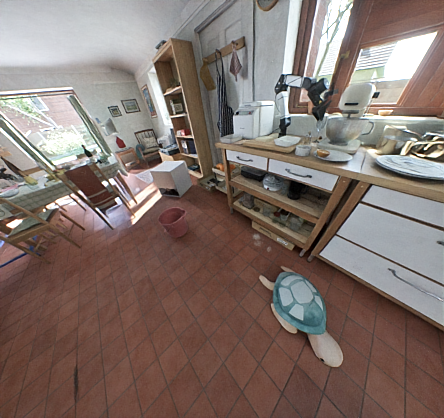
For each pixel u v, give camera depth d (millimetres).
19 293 1081
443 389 502
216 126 1932
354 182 885
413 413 472
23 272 1264
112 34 1608
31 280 1181
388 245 587
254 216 1365
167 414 552
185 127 2423
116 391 616
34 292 1081
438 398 487
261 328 792
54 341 796
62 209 2307
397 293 658
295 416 515
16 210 1013
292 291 784
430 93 635
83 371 680
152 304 959
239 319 845
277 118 1213
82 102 2520
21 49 1493
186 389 613
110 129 3057
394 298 685
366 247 673
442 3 489
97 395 606
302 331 752
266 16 836
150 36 1651
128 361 709
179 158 2739
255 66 1080
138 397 599
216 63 1299
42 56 1723
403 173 450
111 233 1636
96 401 590
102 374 668
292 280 836
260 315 849
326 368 617
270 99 1157
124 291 1049
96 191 1349
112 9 1234
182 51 1349
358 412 498
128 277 1147
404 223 502
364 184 542
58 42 1530
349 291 881
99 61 2230
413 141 548
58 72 2133
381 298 816
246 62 1146
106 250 1419
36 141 7435
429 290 539
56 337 813
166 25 1439
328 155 641
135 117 3307
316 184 717
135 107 3193
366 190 555
